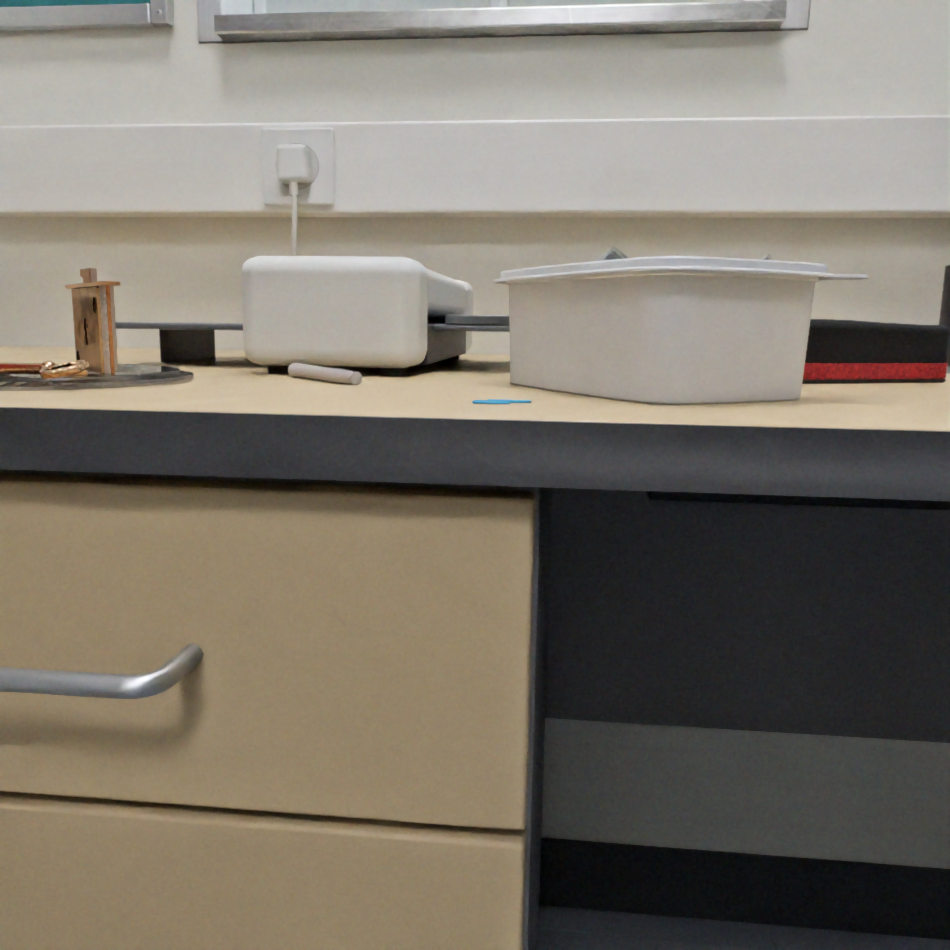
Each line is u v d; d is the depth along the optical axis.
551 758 1.114
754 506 0.967
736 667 1.002
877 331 0.570
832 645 0.985
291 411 0.351
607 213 0.949
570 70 0.967
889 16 0.922
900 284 0.967
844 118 0.902
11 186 1.013
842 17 0.927
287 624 0.380
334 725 0.386
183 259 1.053
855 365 0.569
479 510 0.361
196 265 1.053
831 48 0.934
